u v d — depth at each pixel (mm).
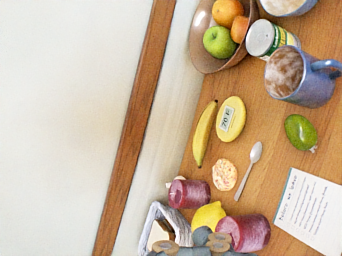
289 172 379
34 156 625
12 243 633
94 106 651
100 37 634
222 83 630
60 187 653
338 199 277
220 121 561
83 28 621
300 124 344
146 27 662
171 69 694
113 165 679
